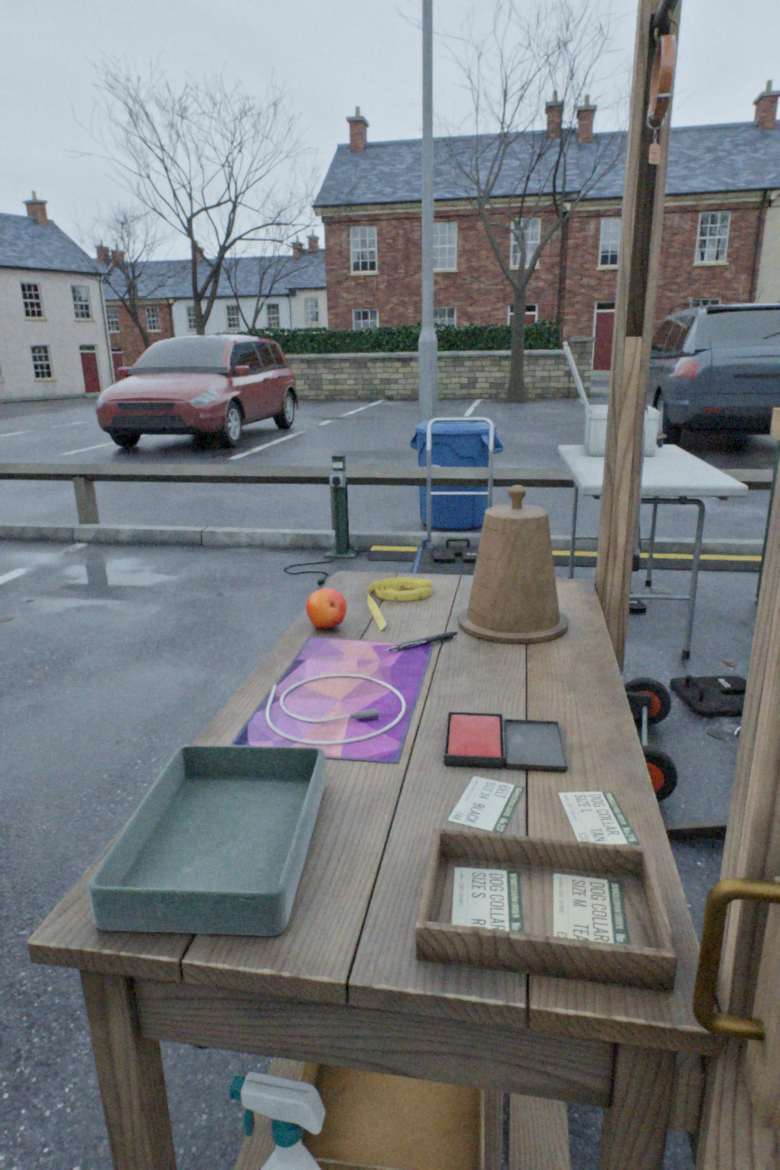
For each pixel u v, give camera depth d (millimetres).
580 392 3641
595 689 1068
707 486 2766
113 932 639
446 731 927
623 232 1306
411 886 685
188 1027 685
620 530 1462
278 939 627
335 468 4550
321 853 732
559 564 4402
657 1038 547
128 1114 716
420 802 811
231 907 620
